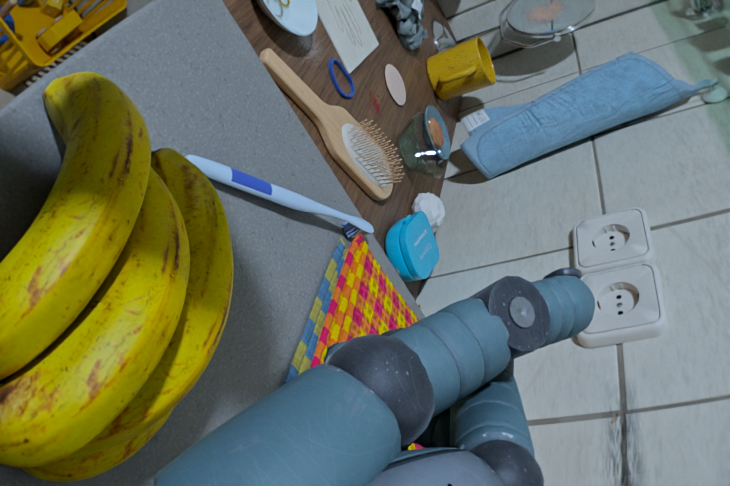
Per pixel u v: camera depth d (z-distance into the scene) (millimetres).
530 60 924
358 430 79
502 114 692
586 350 438
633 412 373
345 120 524
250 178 323
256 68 368
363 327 391
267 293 330
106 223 157
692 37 703
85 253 150
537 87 834
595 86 616
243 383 295
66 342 152
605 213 548
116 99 191
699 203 481
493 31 871
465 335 100
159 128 281
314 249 382
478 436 95
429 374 94
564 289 118
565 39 916
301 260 367
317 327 359
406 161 658
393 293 445
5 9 909
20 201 205
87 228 153
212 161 302
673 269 445
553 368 443
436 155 754
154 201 194
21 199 205
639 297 431
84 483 200
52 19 1110
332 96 535
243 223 324
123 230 164
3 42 963
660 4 832
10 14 982
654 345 402
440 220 628
